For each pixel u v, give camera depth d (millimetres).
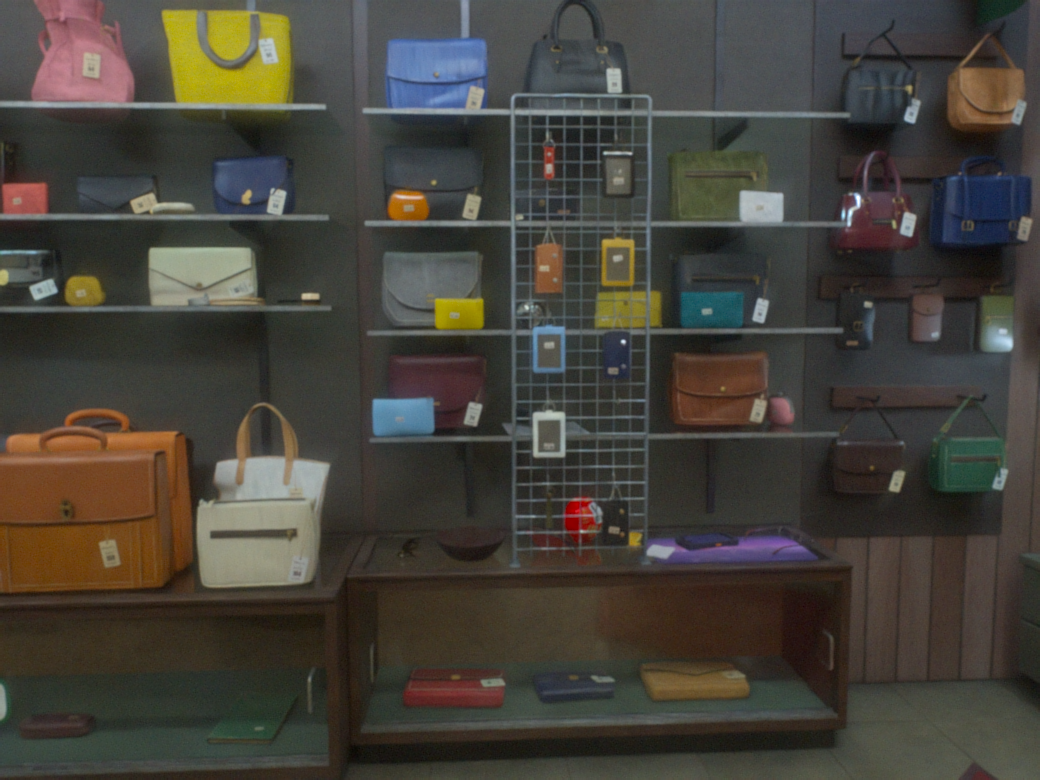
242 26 1839
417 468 2136
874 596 2242
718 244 2085
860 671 2261
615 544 1815
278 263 2067
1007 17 2109
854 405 2166
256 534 1682
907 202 2035
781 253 2135
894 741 1960
